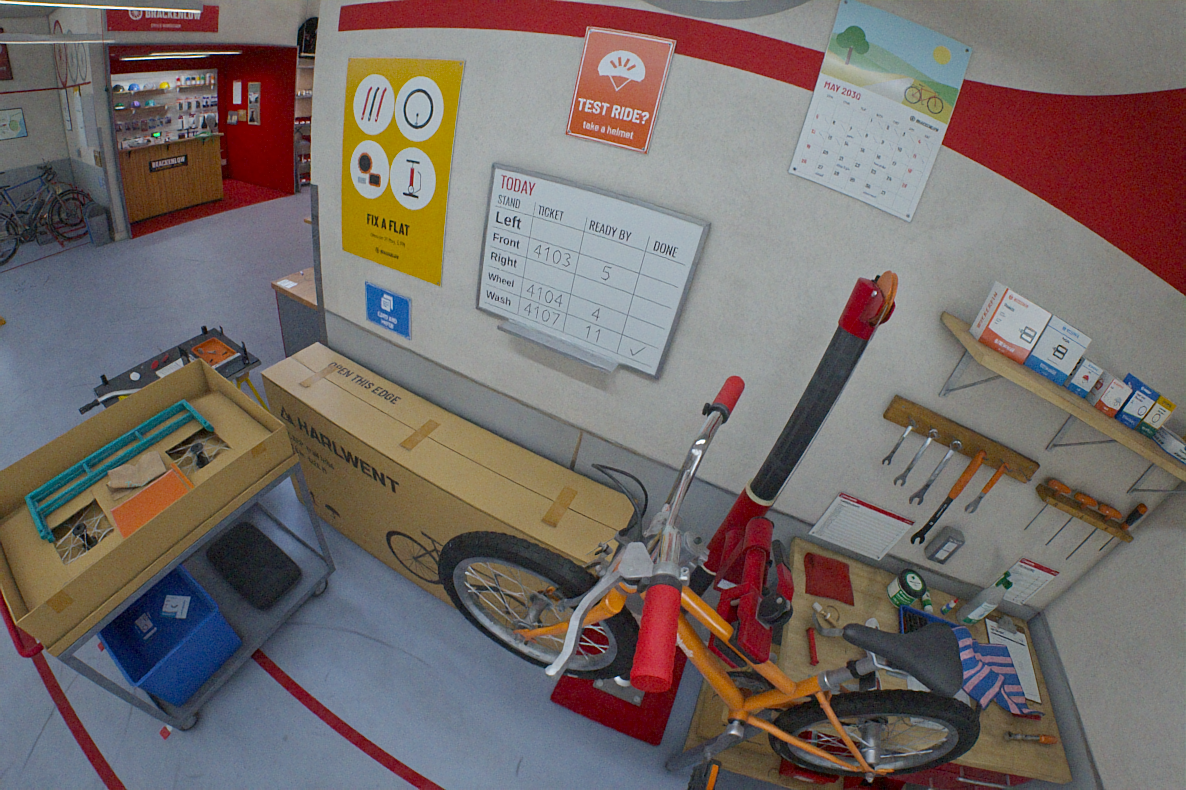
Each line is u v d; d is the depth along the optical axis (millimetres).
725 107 855
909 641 500
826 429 1102
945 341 875
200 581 1320
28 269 2850
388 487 1450
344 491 1631
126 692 687
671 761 1293
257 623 1287
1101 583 818
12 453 1403
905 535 1135
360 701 1292
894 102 703
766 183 899
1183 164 439
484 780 1172
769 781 1160
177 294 3163
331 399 1501
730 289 1045
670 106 898
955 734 529
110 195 3498
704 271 1050
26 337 2108
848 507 1171
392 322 1544
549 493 1387
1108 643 700
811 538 1273
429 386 1621
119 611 674
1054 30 475
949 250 789
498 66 987
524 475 1428
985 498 978
